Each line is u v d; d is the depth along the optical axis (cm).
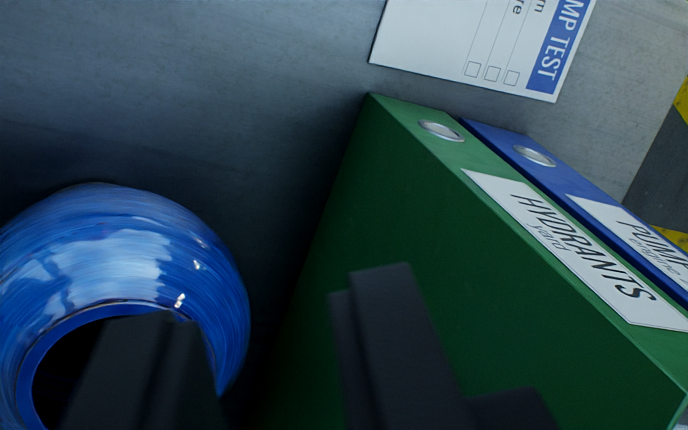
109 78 50.1
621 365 32.6
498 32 56.9
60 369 51.5
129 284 41.2
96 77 49.8
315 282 58.0
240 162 55.2
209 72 51.9
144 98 51.3
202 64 51.5
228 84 52.6
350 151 56.6
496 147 54.7
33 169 51.0
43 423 42.1
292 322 60.2
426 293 45.5
